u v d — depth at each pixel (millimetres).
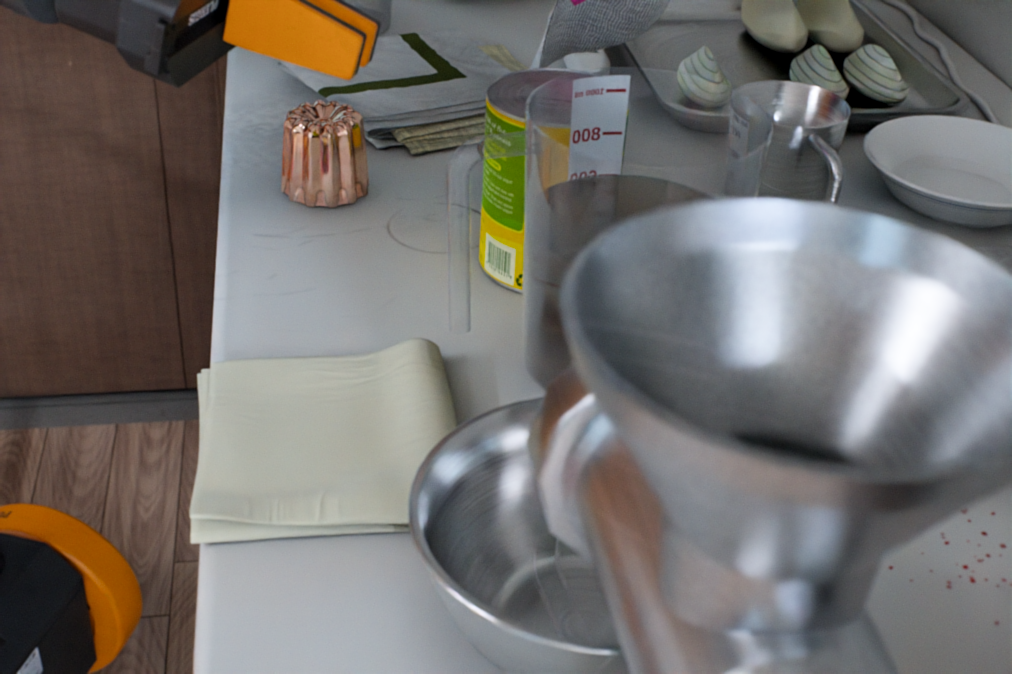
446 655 490
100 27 542
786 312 314
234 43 564
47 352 1756
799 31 1005
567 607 513
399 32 1038
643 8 846
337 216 775
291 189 783
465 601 428
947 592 532
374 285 711
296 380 622
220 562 526
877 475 225
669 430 235
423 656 489
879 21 1050
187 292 1738
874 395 305
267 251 737
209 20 558
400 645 493
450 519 505
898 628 513
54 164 1610
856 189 840
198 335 1777
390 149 856
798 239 312
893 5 1149
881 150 843
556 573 528
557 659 425
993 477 232
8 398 1798
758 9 1040
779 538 251
